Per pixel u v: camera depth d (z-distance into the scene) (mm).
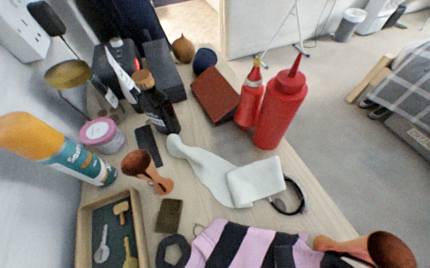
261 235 234
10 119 170
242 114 312
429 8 2427
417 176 1115
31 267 190
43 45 295
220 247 240
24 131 166
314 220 257
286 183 290
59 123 313
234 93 345
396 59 1121
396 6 1899
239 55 1947
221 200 276
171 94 387
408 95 1056
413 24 2224
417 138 1185
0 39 248
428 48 964
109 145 315
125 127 376
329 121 1398
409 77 1028
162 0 3116
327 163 1193
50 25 307
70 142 217
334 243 209
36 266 195
